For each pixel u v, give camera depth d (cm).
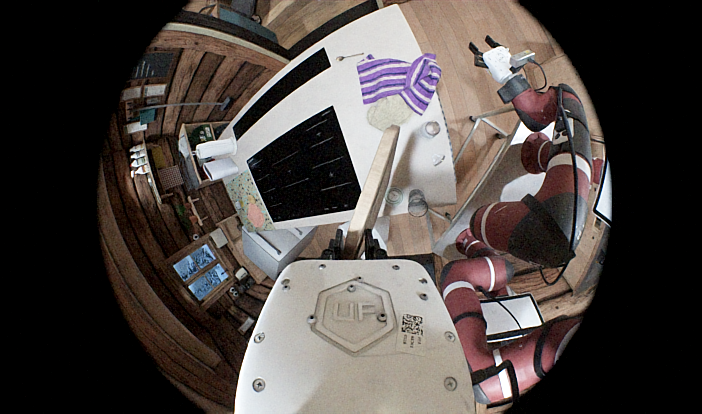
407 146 57.5
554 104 15.8
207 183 171.0
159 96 64.2
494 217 21.8
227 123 190.3
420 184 61.6
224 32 58.7
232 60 90.9
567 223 8.9
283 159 81.6
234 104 162.7
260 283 223.9
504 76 25.6
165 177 120.0
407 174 62.0
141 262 79.6
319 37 115.3
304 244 209.8
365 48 46.1
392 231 180.4
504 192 56.1
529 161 44.7
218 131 186.6
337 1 90.4
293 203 92.3
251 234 145.1
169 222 125.7
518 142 45.6
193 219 149.3
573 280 43.9
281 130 74.6
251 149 88.2
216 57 75.9
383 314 5.7
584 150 7.8
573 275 45.3
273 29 121.1
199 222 160.1
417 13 78.9
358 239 13.8
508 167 51.5
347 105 58.7
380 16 37.8
